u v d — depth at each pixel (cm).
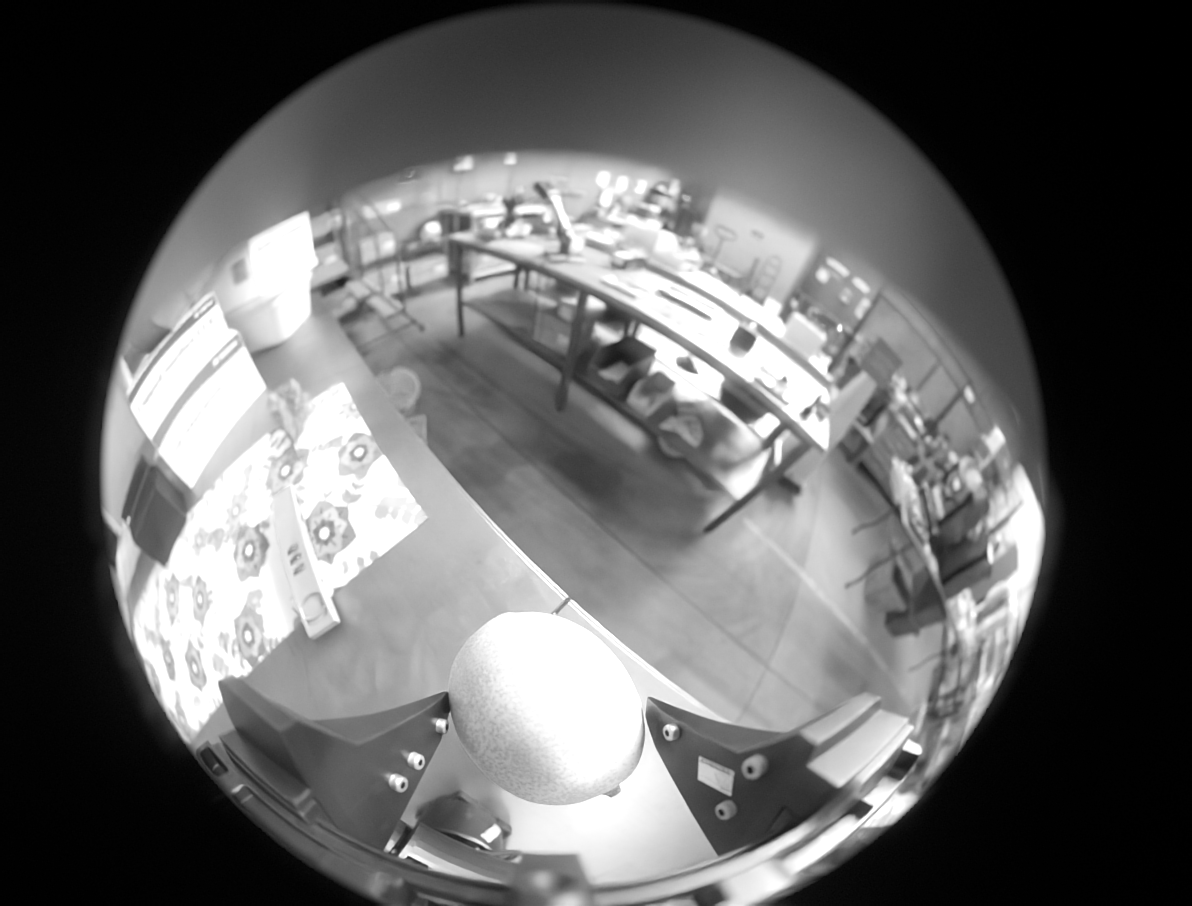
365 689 14.3
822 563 152.8
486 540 23.5
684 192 447.0
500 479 147.4
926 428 171.2
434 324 219.1
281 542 16.8
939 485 90.6
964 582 47.9
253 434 22.9
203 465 17.5
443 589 20.5
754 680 106.2
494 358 201.7
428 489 25.0
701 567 139.1
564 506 145.6
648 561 136.7
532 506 142.4
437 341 205.0
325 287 184.5
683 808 11.8
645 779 13.8
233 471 19.4
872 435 212.2
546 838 9.5
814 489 192.2
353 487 23.2
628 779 13.8
